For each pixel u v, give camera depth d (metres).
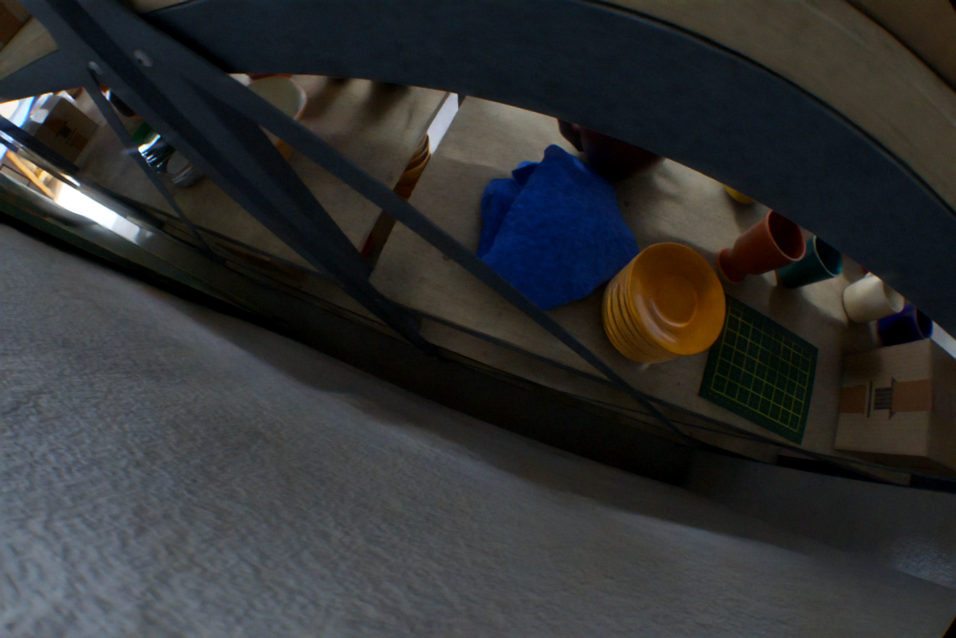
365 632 0.090
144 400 0.171
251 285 1.565
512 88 0.078
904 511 0.311
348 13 0.067
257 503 0.142
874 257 0.060
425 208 0.495
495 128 0.529
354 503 0.196
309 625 0.082
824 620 0.131
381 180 0.514
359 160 0.528
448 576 0.149
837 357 0.390
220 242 0.802
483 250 0.455
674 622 0.140
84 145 0.672
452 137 0.528
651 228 0.467
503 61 0.071
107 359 0.187
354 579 0.119
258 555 0.105
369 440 0.369
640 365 0.418
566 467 0.774
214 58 0.093
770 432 0.376
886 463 0.288
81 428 0.103
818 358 0.394
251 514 0.130
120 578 0.056
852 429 0.327
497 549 0.203
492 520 0.258
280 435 0.254
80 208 1.923
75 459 0.084
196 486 0.126
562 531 0.281
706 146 0.068
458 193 0.498
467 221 0.485
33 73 0.116
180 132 0.165
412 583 0.132
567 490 0.490
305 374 0.631
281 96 0.511
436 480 0.319
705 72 0.051
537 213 0.419
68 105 0.561
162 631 0.050
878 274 0.064
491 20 0.060
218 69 0.093
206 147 0.190
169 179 0.507
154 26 0.072
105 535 0.066
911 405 0.234
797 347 0.400
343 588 0.110
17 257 0.226
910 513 0.295
